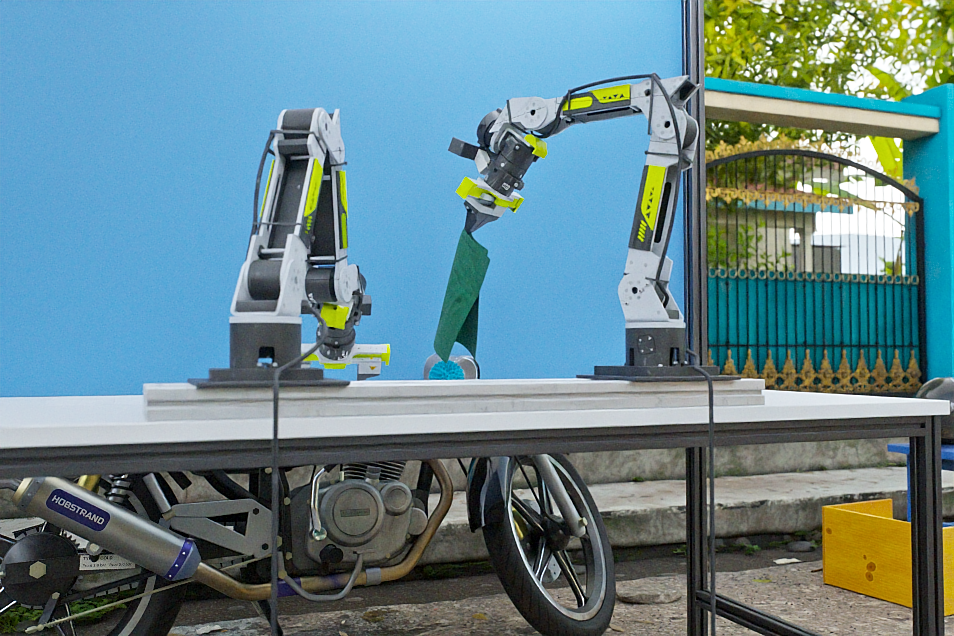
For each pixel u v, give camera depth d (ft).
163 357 5.697
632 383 4.283
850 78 27.324
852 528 9.513
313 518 6.697
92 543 6.173
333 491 6.845
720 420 4.418
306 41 6.119
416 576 9.921
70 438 3.326
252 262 3.938
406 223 6.338
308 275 4.572
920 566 5.015
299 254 4.037
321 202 4.634
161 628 6.491
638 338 4.530
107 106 5.629
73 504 5.921
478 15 6.608
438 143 6.452
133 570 8.821
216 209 5.854
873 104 19.262
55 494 5.887
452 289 5.267
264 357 3.804
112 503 6.106
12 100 5.429
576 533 7.876
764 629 6.197
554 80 6.825
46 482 5.891
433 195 6.422
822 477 13.575
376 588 9.589
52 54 5.521
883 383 19.708
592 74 6.951
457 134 6.510
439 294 6.411
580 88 4.776
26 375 5.401
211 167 5.852
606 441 4.229
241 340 3.760
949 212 19.717
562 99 4.839
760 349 18.697
